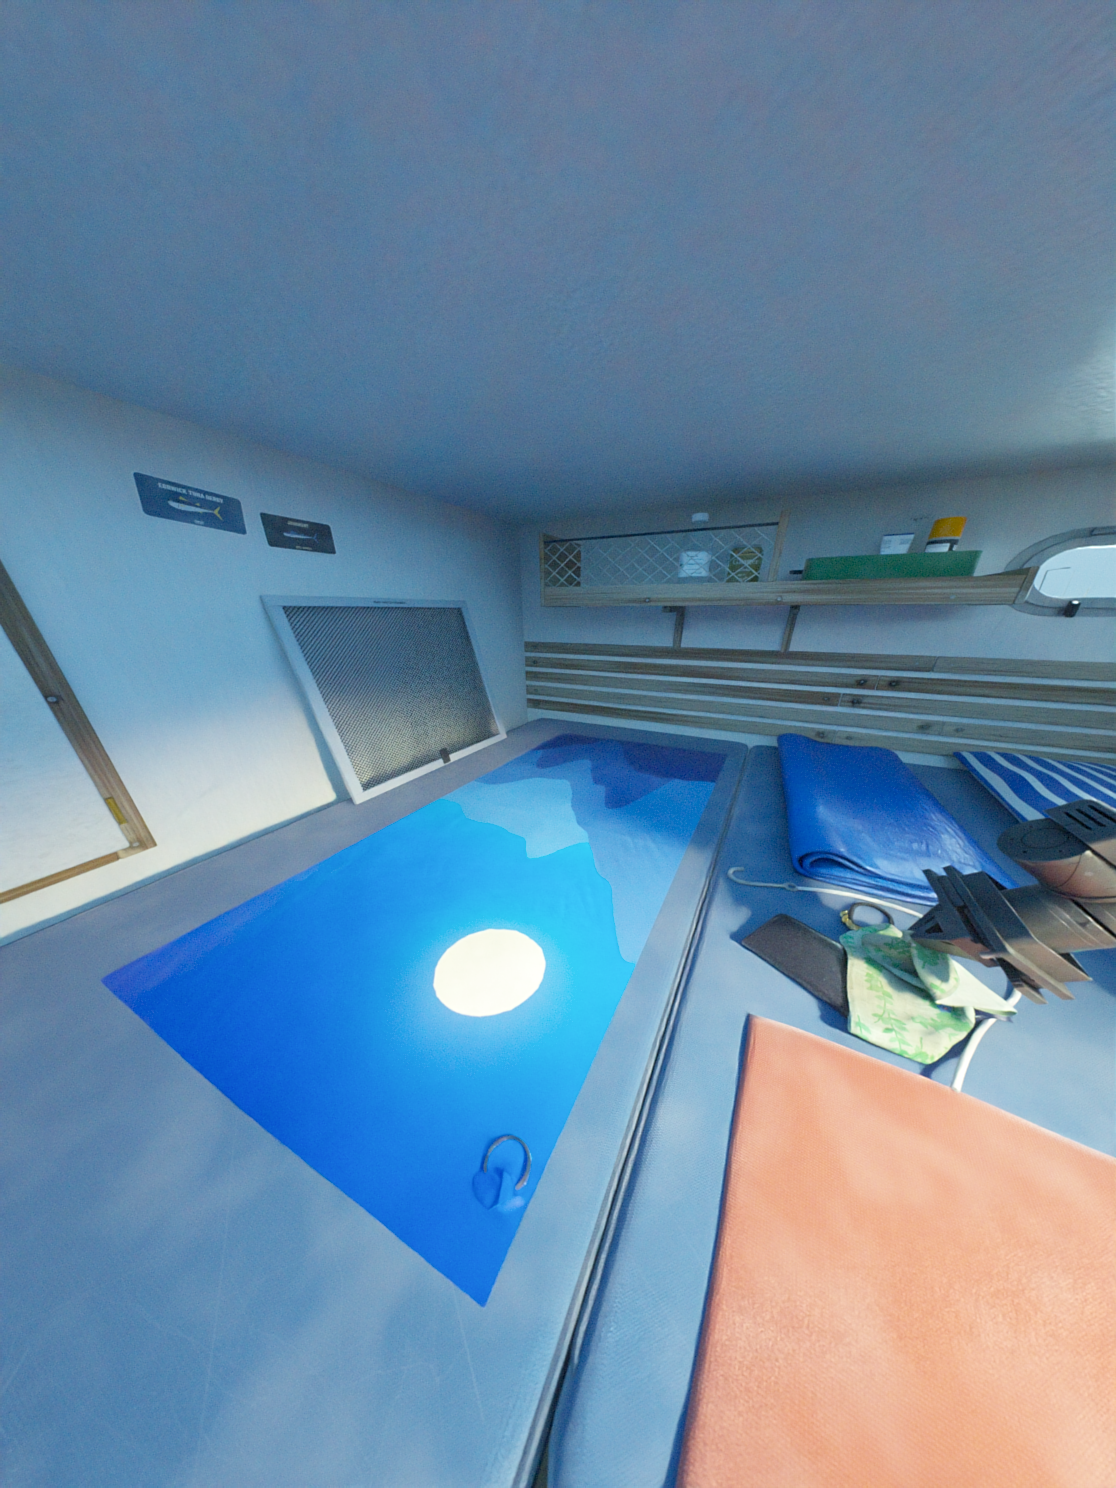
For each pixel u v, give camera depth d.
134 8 0.170
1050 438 0.594
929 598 0.710
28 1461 0.176
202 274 0.304
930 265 0.296
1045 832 0.306
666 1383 0.194
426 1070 0.325
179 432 0.535
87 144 0.219
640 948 0.443
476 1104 0.303
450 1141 0.282
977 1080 0.319
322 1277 0.225
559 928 0.471
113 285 0.314
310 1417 0.186
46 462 0.449
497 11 0.171
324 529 0.718
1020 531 0.775
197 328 0.362
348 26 0.175
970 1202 0.252
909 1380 0.194
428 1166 0.269
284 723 0.727
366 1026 0.360
